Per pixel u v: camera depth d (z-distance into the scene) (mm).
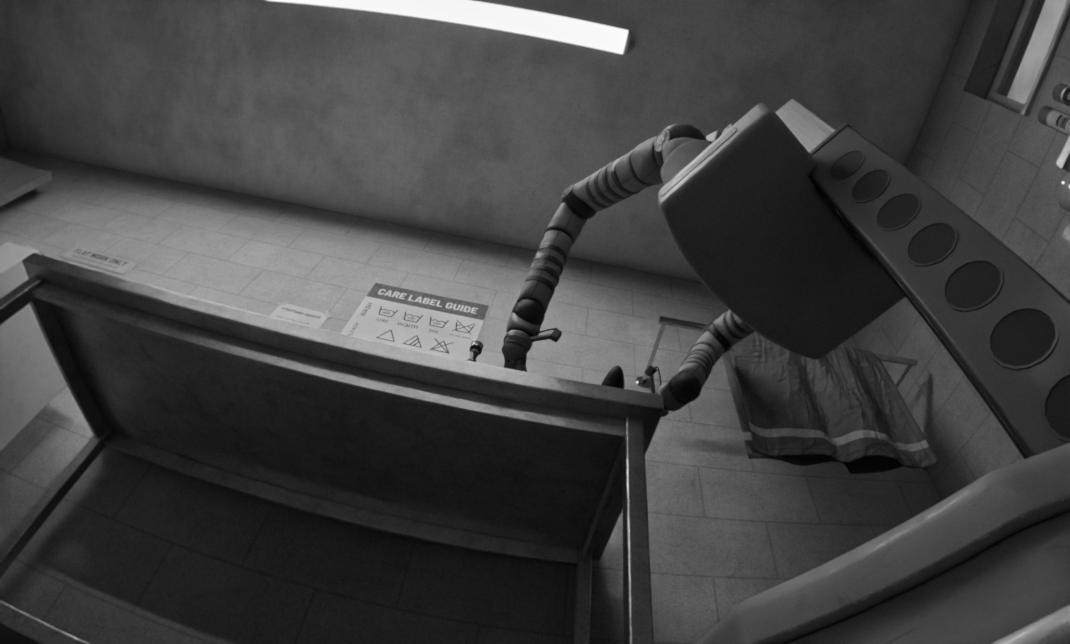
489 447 1028
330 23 2035
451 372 923
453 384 937
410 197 2485
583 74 2200
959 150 2005
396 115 2271
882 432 1483
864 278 1009
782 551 1425
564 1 2037
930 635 196
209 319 865
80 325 881
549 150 2378
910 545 225
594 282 2507
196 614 857
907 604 215
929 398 1934
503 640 1047
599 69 2190
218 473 1104
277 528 1112
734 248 973
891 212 677
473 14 1972
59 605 725
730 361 1734
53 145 2217
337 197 2474
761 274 1002
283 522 1132
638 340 2194
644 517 786
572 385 968
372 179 2430
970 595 195
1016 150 1668
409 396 897
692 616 1199
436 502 1138
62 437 1051
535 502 1128
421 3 1938
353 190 2457
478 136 2336
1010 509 199
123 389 982
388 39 2090
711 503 1542
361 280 2087
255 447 1061
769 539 1457
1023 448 403
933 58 2130
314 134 2299
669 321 1814
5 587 689
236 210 2290
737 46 2137
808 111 1103
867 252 984
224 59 2076
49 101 2079
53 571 774
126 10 1892
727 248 973
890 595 223
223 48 2048
